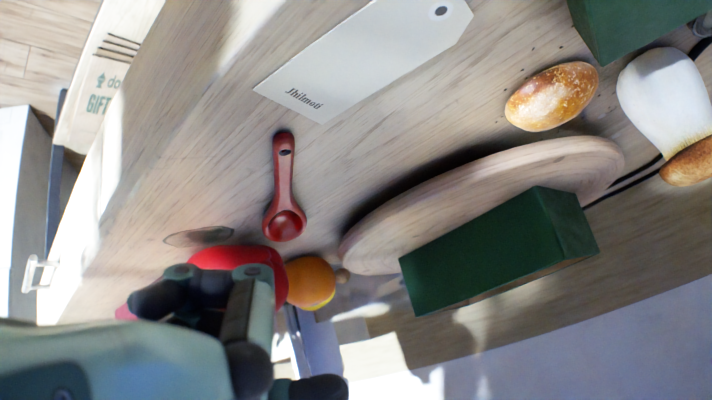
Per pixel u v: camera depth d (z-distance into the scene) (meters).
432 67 0.188
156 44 0.265
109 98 0.801
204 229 0.294
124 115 0.300
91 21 0.845
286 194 0.255
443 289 0.375
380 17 0.149
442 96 0.214
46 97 1.003
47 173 1.101
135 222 0.252
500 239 0.335
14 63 0.860
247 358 0.086
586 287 0.594
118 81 0.768
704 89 0.191
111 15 0.657
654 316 0.517
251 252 0.313
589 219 0.604
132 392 0.069
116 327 0.075
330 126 0.214
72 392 0.062
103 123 0.363
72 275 0.349
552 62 0.207
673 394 0.479
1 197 0.869
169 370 0.074
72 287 0.346
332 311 0.724
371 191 0.310
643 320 0.527
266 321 0.104
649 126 0.210
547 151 0.265
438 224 0.342
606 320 0.565
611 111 0.287
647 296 0.528
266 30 0.142
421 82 0.198
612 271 0.569
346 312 0.745
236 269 0.129
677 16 0.143
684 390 0.470
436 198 0.279
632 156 0.417
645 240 0.541
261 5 0.138
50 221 0.839
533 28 0.176
